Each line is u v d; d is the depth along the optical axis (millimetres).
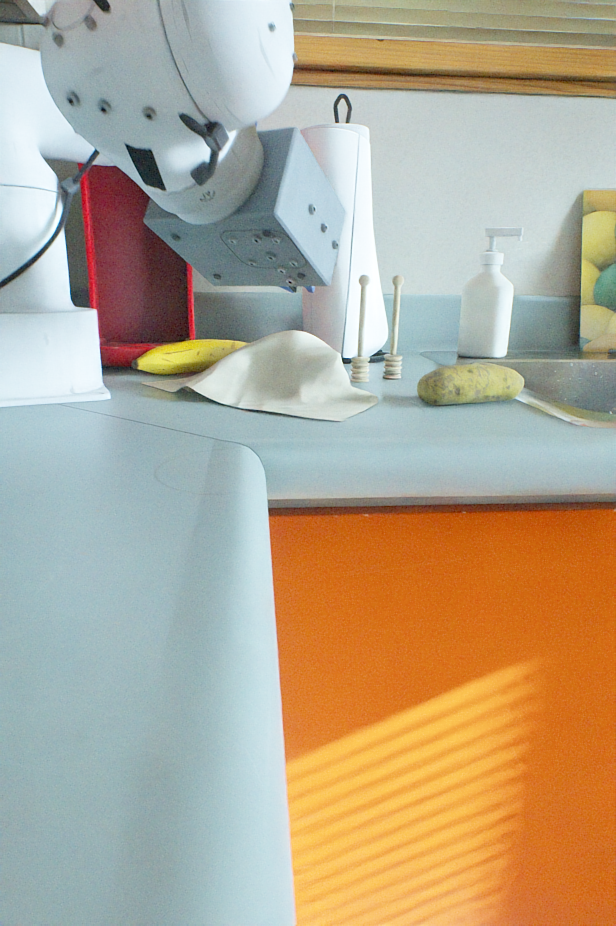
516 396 546
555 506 465
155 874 110
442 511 452
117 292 786
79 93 286
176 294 799
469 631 482
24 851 115
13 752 139
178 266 789
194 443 400
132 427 440
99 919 103
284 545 447
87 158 540
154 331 807
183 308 805
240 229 385
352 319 764
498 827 545
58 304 531
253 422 461
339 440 410
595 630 492
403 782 521
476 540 459
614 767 536
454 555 461
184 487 316
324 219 416
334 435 425
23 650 177
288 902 116
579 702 512
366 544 452
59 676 166
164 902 105
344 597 464
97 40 272
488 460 399
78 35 274
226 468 346
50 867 112
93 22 270
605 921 592
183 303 803
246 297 913
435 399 519
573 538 465
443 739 511
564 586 477
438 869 554
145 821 121
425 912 568
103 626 189
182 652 176
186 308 806
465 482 400
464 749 516
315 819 525
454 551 460
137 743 142
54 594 208
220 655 174
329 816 525
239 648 178
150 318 802
